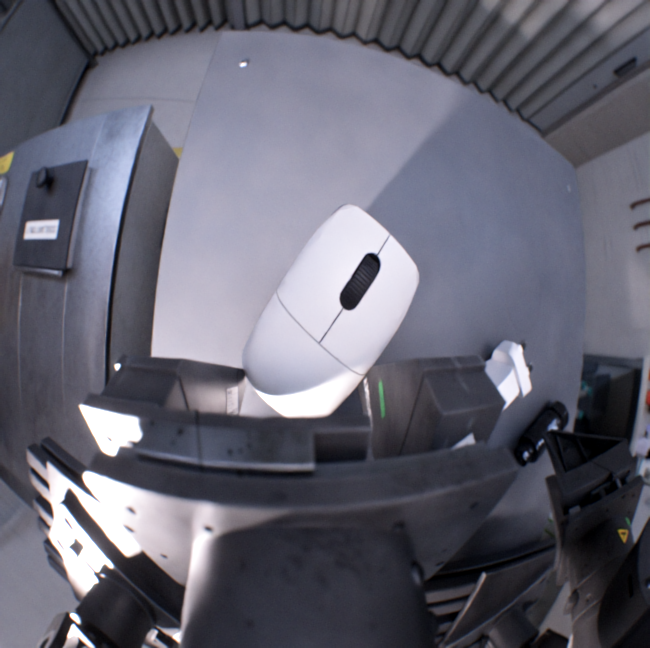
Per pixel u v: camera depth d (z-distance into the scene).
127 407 0.053
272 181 0.203
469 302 0.222
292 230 0.205
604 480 0.094
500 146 0.231
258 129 0.202
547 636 0.107
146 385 0.065
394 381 0.099
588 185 1.298
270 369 0.132
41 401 0.240
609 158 1.011
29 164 0.231
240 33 0.199
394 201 0.215
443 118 0.222
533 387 0.234
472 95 0.228
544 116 1.205
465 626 0.178
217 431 0.052
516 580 0.186
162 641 0.126
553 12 0.493
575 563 0.084
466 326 0.222
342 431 0.055
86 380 0.253
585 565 0.073
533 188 0.237
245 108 0.200
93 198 0.254
